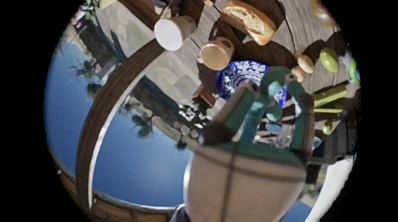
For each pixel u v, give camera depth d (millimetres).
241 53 241
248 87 53
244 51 229
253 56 226
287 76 56
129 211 394
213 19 178
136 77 357
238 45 222
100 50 2169
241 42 213
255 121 74
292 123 334
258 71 249
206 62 261
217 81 374
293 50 126
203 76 442
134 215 360
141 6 150
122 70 300
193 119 569
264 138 675
